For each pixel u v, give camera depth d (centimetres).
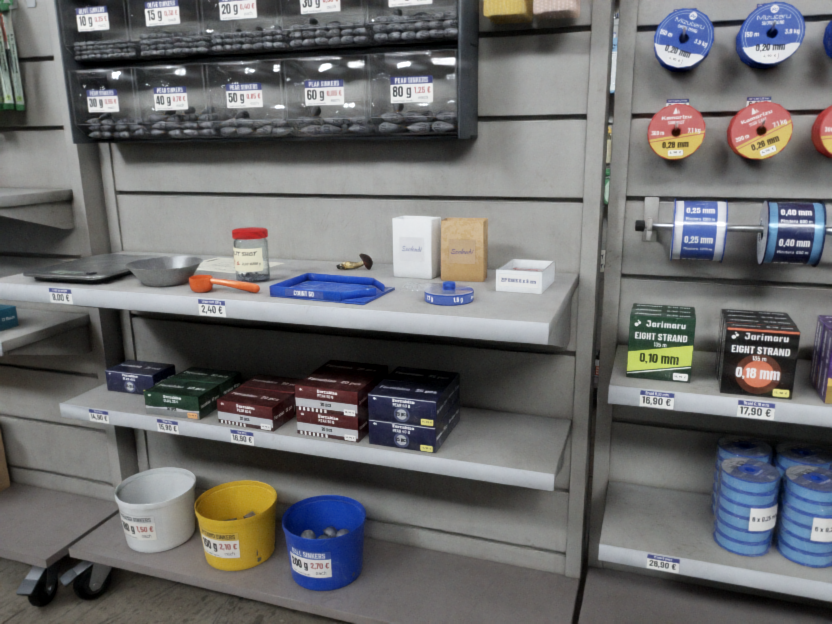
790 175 114.9
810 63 110.1
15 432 178.4
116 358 164.5
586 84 117.2
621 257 126.6
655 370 111.4
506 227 127.8
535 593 135.7
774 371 102.6
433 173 129.9
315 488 157.0
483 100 123.5
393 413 119.9
